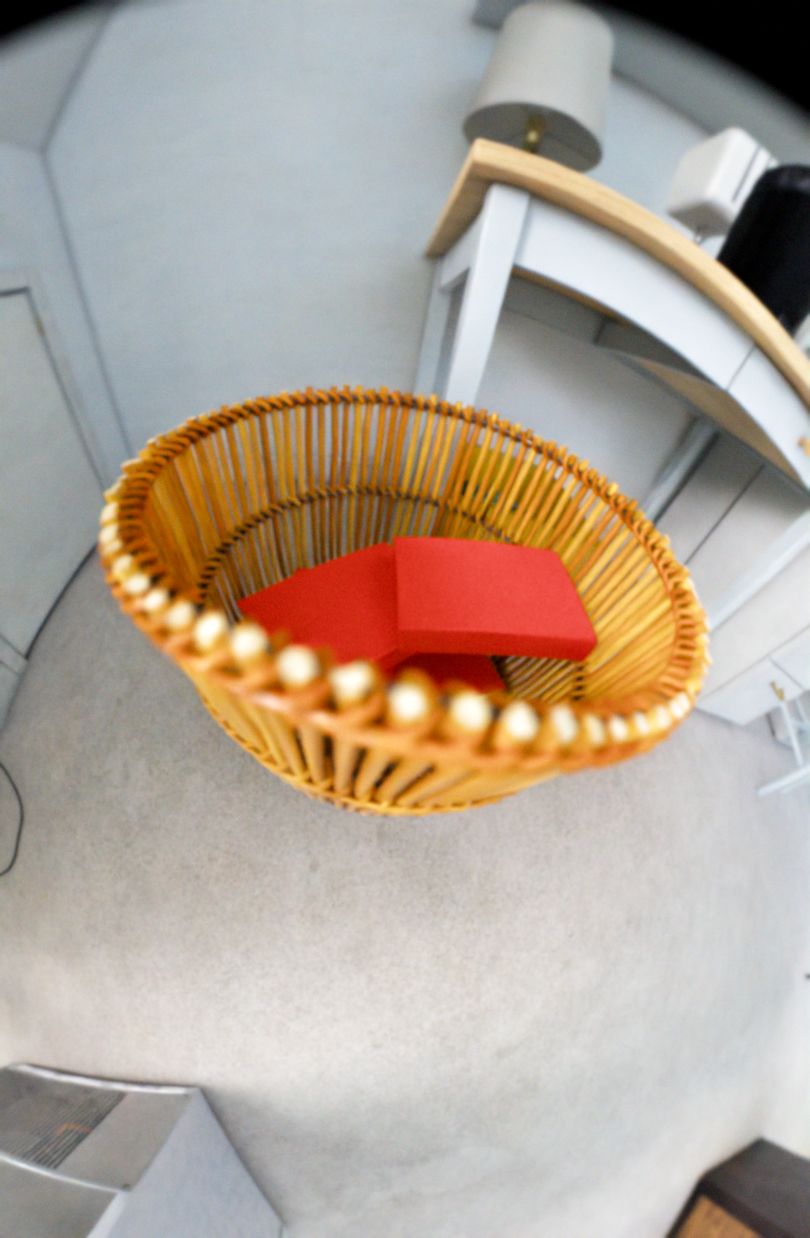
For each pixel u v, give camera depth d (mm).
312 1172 228
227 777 509
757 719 674
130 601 110
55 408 346
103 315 244
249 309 334
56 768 488
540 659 394
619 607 241
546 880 466
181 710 548
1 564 418
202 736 532
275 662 94
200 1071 313
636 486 595
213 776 508
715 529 423
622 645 233
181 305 288
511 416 558
